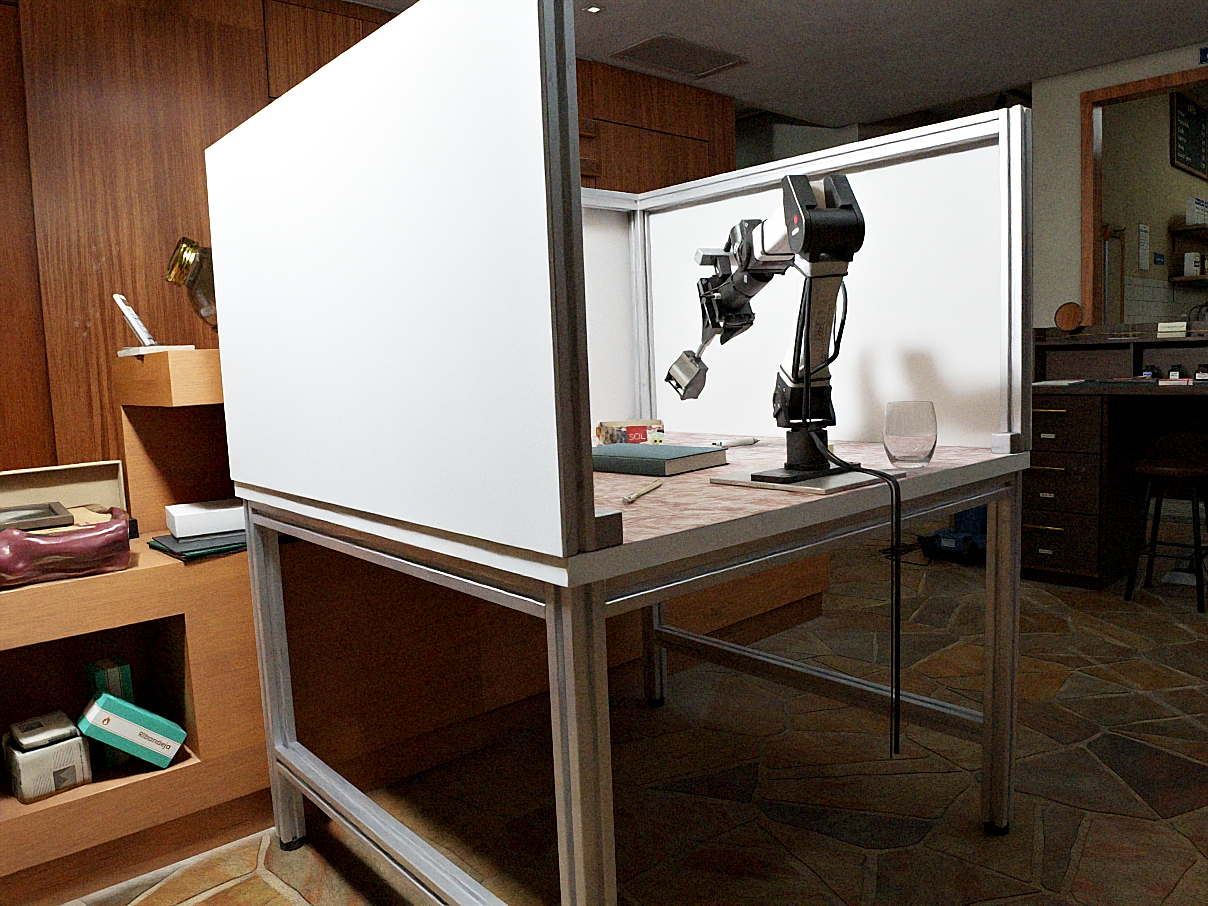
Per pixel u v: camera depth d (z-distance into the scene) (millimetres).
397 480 1140
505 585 1020
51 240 2675
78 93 2697
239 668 1731
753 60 4253
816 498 1177
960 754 2013
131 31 2787
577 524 908
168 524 1839
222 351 1621
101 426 2804
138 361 1771
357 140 1131
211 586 1687
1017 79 4658
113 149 2777
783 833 1718
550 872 1624
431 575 1130
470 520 1013
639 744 2155
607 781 958
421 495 1095
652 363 2316
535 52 837
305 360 1328
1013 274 1559
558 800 966
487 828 1786
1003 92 5655
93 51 2717
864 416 1860
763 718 2273
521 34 851
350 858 1688
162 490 1988
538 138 847
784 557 1143
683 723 2268
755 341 2062
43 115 2636
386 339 1123
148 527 1971
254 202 1427
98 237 2765
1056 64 4409
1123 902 1432
